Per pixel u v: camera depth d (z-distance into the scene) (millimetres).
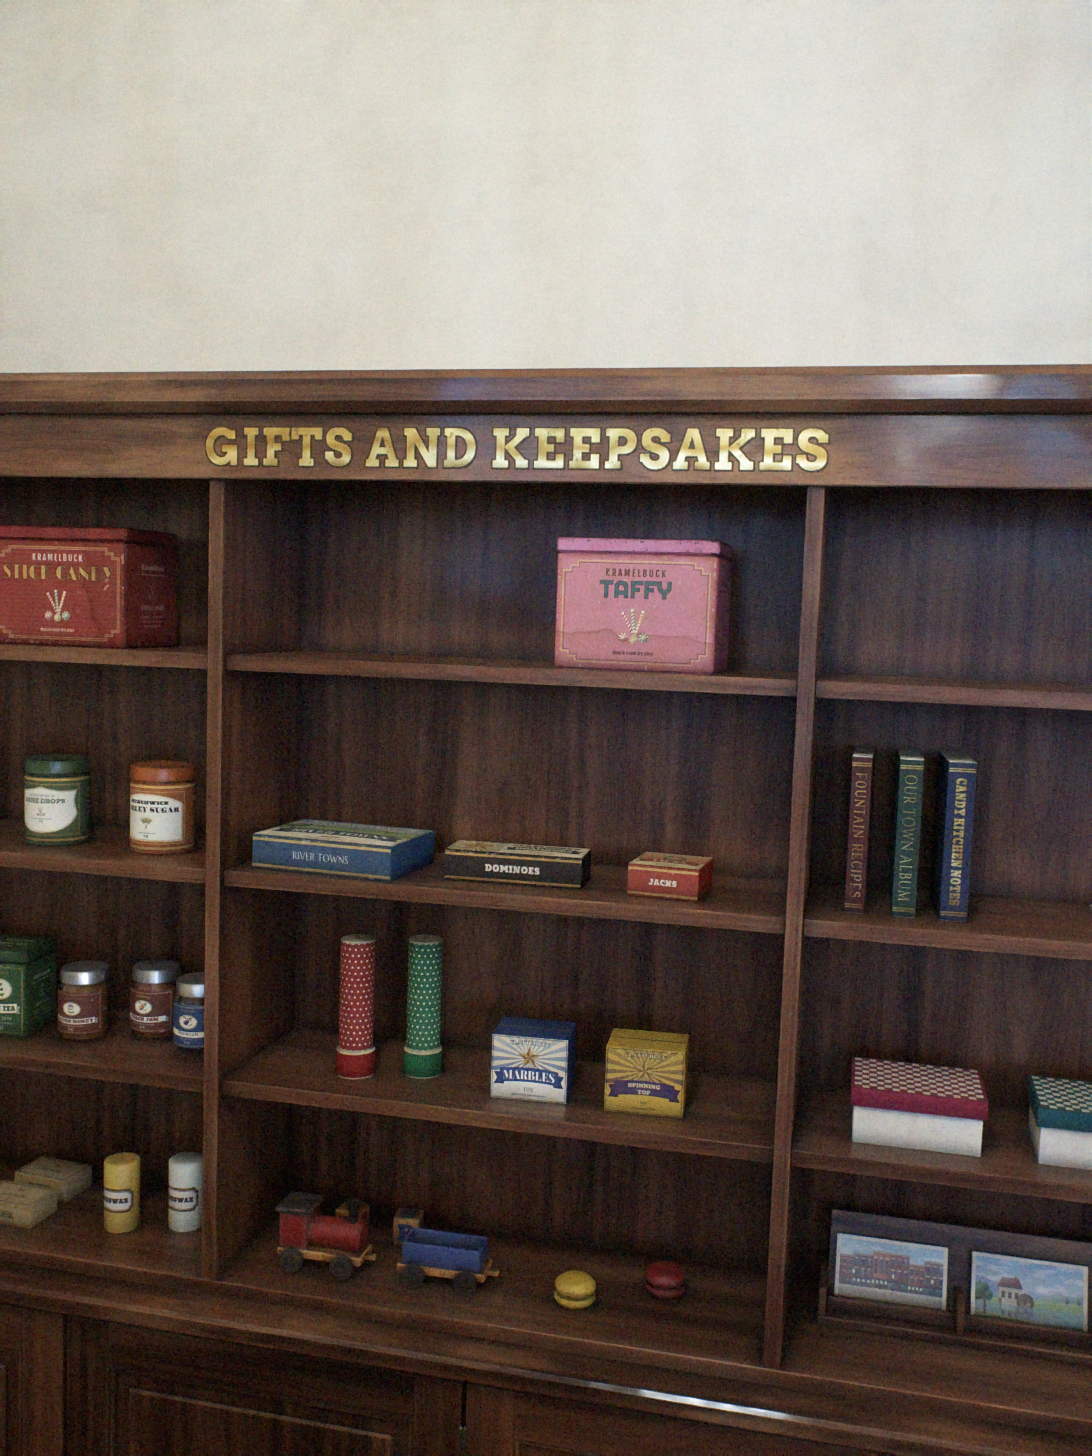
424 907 1914
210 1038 1736
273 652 1819
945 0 1685
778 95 1740
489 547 1848
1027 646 1697
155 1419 1753
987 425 1450
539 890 1668
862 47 1712
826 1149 1589
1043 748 1703
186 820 1832
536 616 1841
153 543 1840
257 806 1812
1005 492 1688
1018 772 1712
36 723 2034
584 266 1816
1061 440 1434
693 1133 1625
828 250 1742
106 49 1950
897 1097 1593
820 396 1465
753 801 1793
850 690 1525
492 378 1548
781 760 1780
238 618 1727
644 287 1800
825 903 1648
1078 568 1676
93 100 1961
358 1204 1795
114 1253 1828
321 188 1892
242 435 1649
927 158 1705
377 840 1725
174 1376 1739
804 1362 1617
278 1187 1949
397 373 1580
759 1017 1815
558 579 1632
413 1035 1781
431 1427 1660
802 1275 1831
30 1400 1793
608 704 1828
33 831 1853
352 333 1899
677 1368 1626
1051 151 1671
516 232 1834
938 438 1462
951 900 1572
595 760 1838
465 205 1847
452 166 1847
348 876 1706
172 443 1671
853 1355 1636
